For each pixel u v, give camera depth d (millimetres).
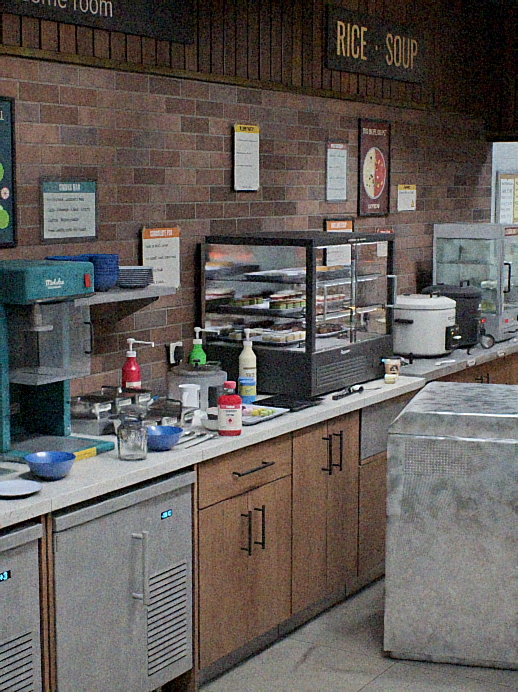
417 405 4653
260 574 4634
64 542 3634
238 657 4655
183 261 5360
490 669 4587
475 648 4578
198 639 4309
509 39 8130
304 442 4857
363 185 6771
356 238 5421
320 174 6359
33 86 4470
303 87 6092
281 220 6053
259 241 5221
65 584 3651
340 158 6523
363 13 6600
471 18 7889
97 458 4061
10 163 4386
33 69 4463
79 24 4605
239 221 5725
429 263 7631
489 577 4531
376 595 5423
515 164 8821
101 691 3836
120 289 4728
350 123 6605
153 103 5096
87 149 4755
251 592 4586
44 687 3608
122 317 4938
